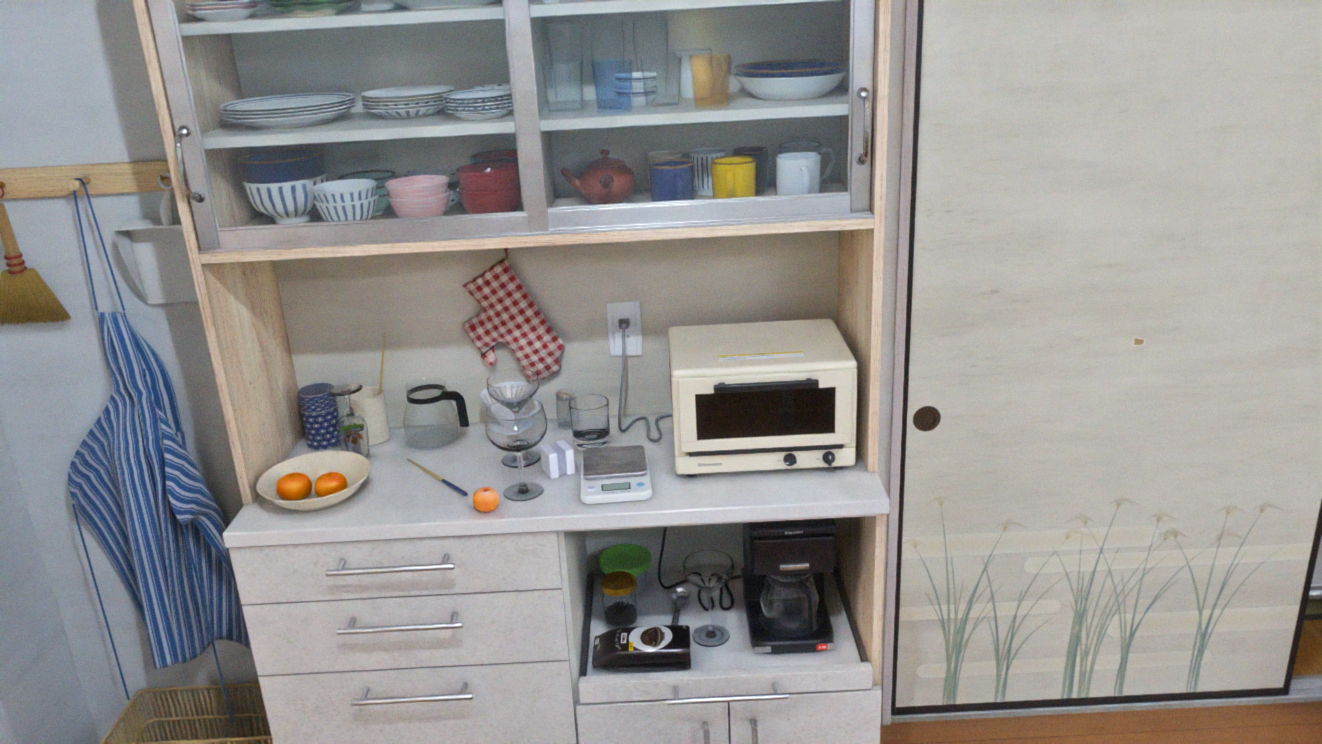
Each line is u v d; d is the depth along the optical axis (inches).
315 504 73.88
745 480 76.24
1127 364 89.63
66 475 90.84
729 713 79.61
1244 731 98.29
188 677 98.71
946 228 85.05
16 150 80.67
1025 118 81.93
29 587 91.61
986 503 94.35
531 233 69.65
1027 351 89.06
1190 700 102.68
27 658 90.81
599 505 73.79
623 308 84.96
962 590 97.67
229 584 94.72
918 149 82.69
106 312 83.41
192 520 88.75
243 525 73.68
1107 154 83.06
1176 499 94.49
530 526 72.81
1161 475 93.58
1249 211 84.91
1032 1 78.78
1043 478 93.51
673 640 80.08
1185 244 85.84
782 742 80.36
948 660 100.51
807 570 78.55
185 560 91.61
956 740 99.10
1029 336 88.57
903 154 81.48
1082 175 83.64
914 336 88.41
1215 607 98.77
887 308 86.39
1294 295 87.58
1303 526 95.71
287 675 77.49
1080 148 82.85
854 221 69.60
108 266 84.12
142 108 79.67
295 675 77.46
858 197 70.10
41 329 85.97
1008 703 102.43
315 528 72.75
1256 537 96.06
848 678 78.28
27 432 89.31
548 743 80.07
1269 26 79.69
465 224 69.51
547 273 84.10
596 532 92.82
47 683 93.50
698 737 80.07
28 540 91.82
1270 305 87.87
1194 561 96.88
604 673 80.26
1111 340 88.81
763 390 72.68
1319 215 85.12
